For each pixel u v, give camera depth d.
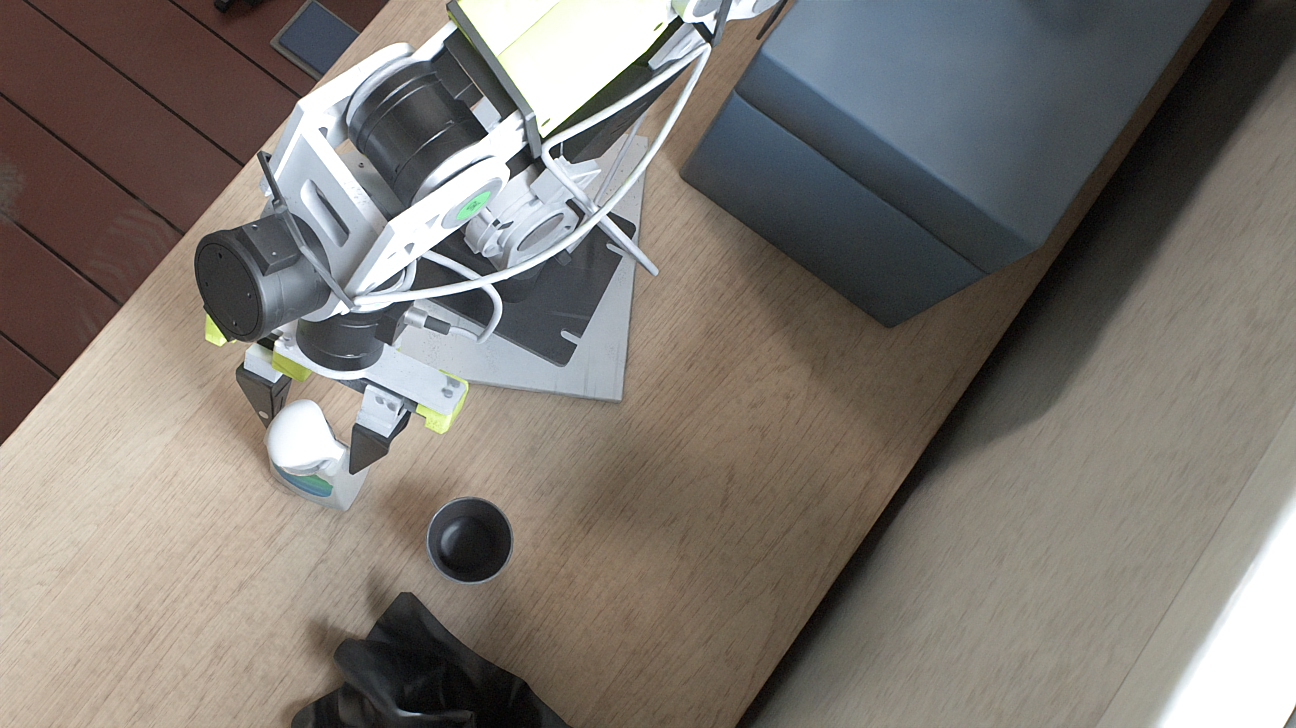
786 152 0.666
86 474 0.725
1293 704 0.334
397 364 0.594
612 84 0.536
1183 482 0.476
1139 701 0.344
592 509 0.737
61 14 1.749
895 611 0.655
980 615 0.557
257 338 0.486
